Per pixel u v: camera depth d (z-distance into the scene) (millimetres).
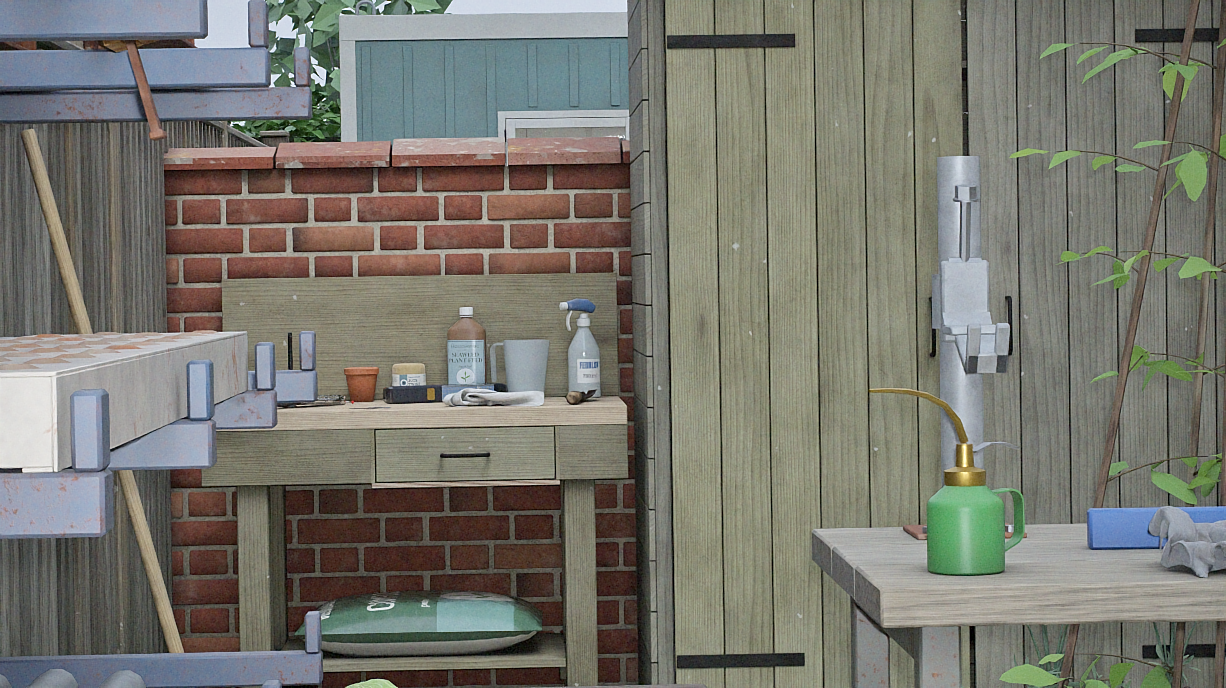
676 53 6415
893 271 6446
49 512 1687
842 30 6428
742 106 6424
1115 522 2870
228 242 7132
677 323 6430
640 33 6442
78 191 5676
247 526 6595
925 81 6438
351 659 6686
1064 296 6462
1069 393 6475
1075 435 6470
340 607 6776
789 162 6431
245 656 3493
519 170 7154
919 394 2649
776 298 6437
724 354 6436
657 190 6437
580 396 6697
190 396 2287
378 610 6694
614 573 7188
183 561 7150
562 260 7164
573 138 7256
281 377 3485
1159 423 6477
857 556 2846
